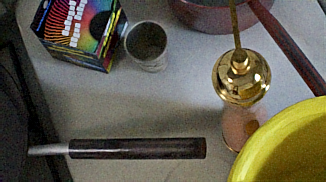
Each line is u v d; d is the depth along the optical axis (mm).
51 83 726
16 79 774
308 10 710
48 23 685
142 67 685
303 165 627
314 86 574
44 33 682
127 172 677
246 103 494
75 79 723
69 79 724
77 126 703
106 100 709
